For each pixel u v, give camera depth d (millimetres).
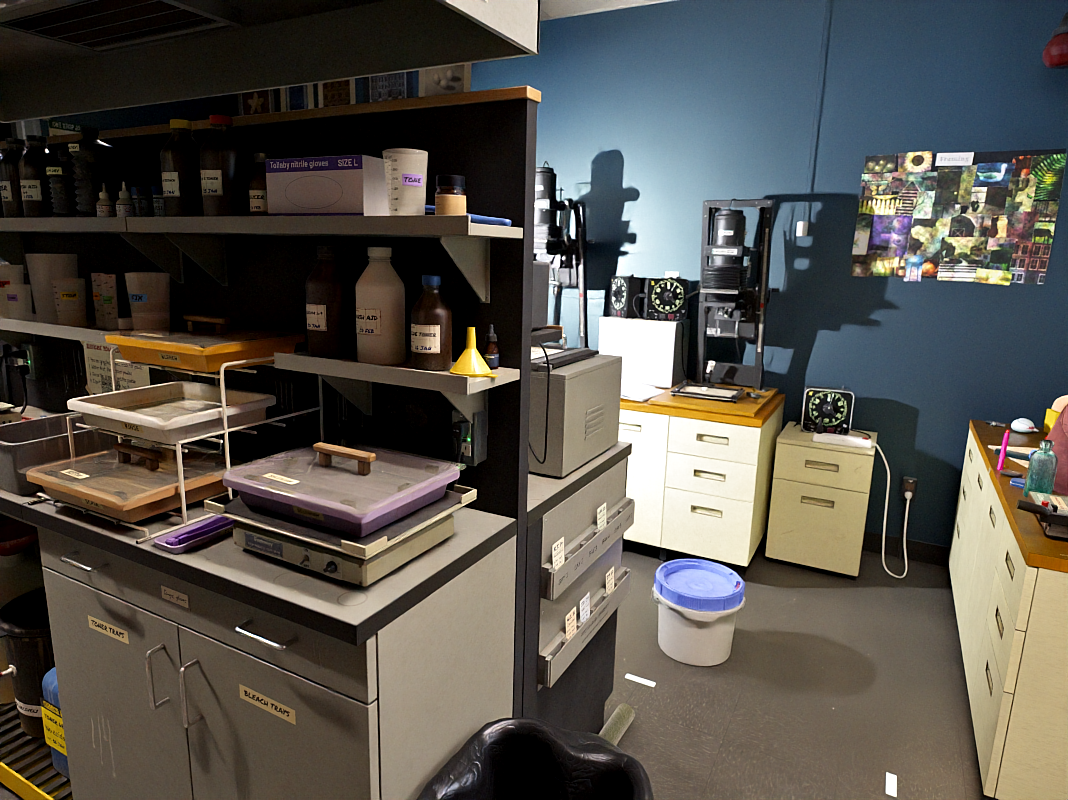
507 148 1220
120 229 1503
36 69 1900
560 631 1599
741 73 3211
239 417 1387
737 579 2412
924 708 2142
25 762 1739
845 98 3025
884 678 2292
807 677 2287
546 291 1385
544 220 3321
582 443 1656
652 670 2304
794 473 3005
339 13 1377
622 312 3451
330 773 1064
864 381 3181
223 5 1354
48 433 1581
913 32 2867
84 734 1435
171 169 1457
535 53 1195
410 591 1051
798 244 3217
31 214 1738
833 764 1894
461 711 1236
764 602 2781
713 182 3354
